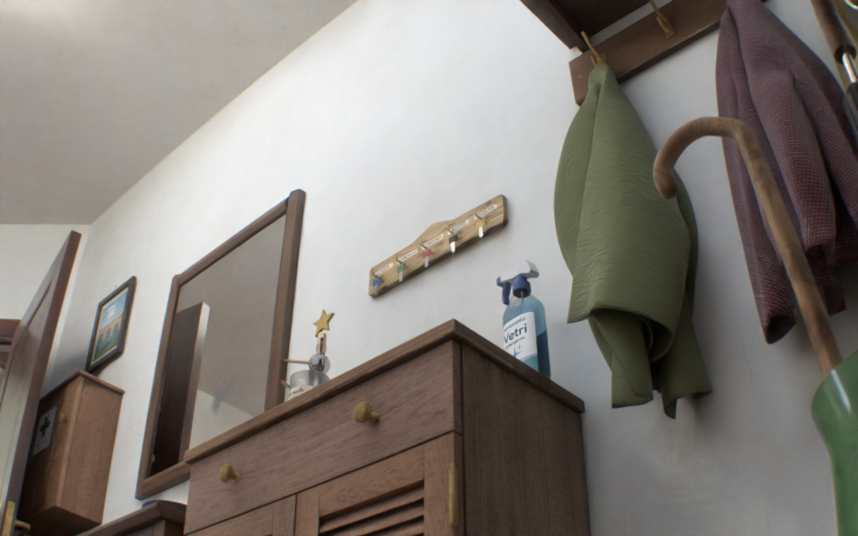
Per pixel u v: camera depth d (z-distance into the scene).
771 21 1.565
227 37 3.100
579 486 1.445
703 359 1.433
